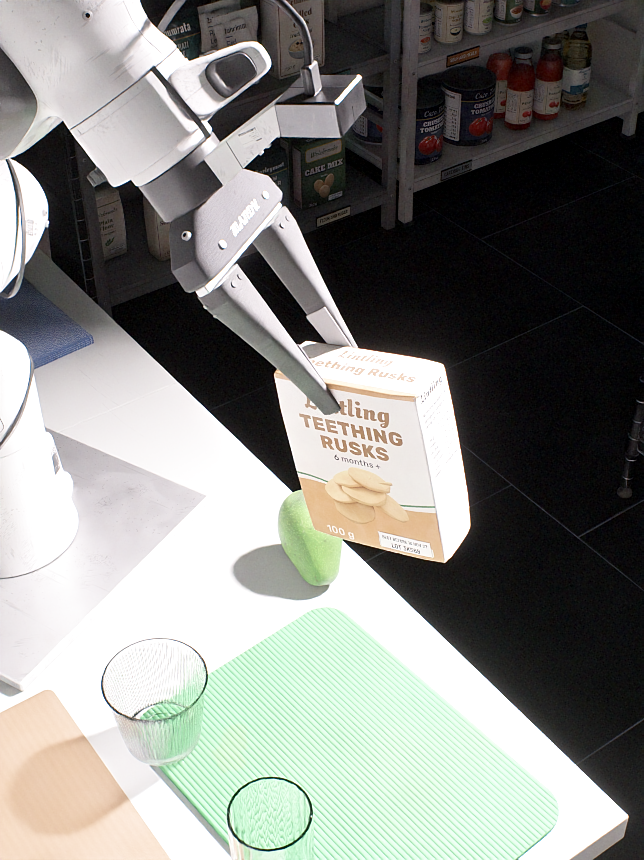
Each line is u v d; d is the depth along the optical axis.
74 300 1.704
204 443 1.475
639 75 3.829
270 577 1.311
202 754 1.140
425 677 1.209
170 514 1.367
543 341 3.155
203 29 3.014
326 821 1.086
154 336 3.192
